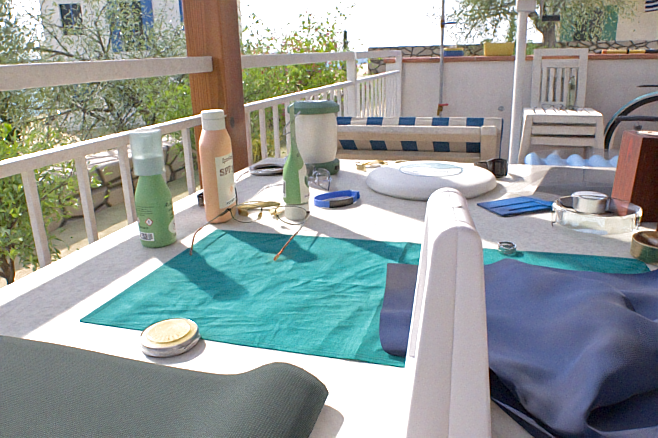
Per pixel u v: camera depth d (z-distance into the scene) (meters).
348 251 0.651
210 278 0.585
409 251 0.642
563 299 0.462
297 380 0.356
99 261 0.647
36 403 0.367
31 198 0.810
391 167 0.982
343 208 0.834
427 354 0.283
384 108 3.334
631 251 0.609
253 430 0.313
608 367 0.339
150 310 0.515
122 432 0.337
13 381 0.392
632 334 0.373
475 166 0.981
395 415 0.357
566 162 2.753
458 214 0.282
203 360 0.429
